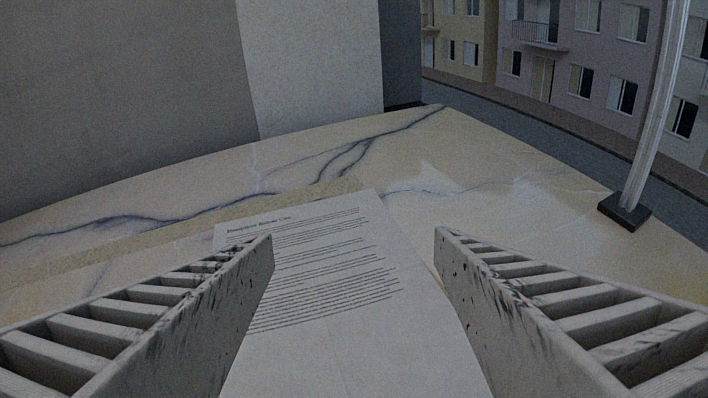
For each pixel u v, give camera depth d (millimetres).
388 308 255
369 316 249
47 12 345
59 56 393
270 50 580
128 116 512
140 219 392
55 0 343
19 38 335
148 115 531
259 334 237
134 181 500
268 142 587
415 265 295
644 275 239
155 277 57
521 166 443
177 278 57
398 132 579
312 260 311
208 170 506
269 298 271
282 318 251
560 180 402
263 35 559
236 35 538
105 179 540
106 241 350
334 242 332
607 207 322
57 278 285
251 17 532
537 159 459
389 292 270
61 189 496
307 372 208
